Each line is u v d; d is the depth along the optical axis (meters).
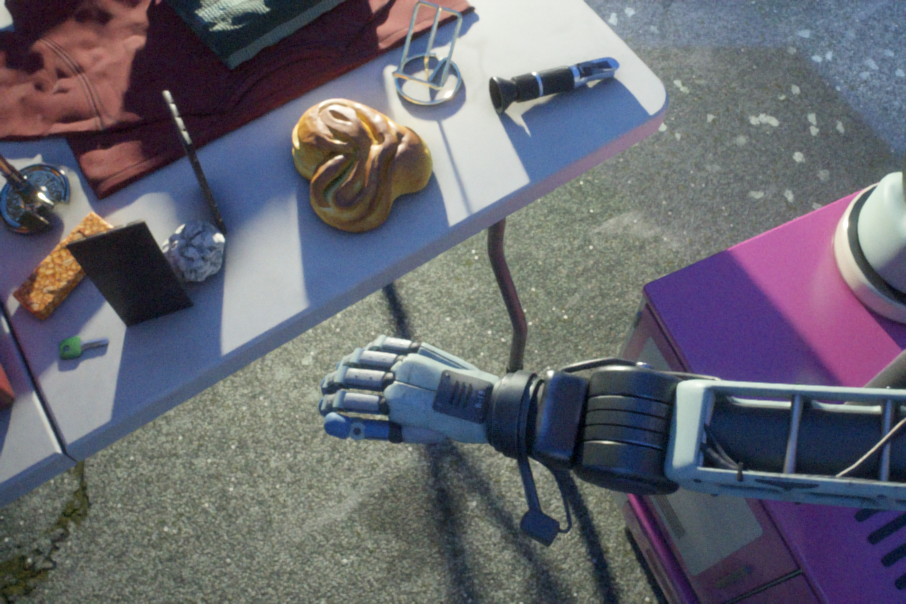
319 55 1.004
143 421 0.809
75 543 1.381
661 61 2.038
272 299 0.857
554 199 1.820
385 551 1.437
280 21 0.994
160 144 0.928
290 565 1.408
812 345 1.016
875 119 2.018
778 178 1.902
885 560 0.892
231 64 0.971
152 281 0.780
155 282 0.784
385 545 1.442
